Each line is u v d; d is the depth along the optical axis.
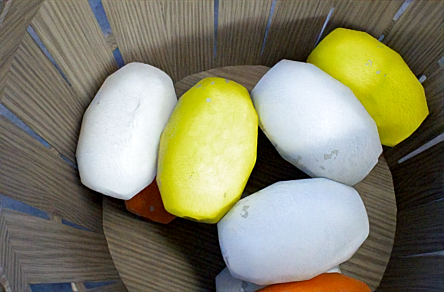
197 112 0.511
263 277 0.495
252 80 0.732
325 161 0.522
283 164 0.705
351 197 0.509
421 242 0.629
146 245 0.667
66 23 0.501
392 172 0.708
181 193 0.500
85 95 0.582
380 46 0.582
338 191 0.507
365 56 0.569
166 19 0.615
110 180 0.534
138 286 0.654
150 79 0.556
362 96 0.566
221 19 0.650
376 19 0.605
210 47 0.693
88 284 0.658
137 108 0.538
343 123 0.515
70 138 0.571
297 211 0.488
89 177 0.538
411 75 0.578
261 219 0.490
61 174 0.556
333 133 0.513
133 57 0.624
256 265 0.489
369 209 0.696
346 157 0.517
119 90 0.545
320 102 0.516
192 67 0.716
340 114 0.516
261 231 0.486
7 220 0.418
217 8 0.766
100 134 0.533
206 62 0.718
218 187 0.498
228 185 0.503
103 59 0.583
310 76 0.529
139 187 0.553
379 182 0.707
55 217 0.528
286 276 0.497
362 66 0.567
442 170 0.617
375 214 0.695
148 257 0.663
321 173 0.532
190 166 0.497
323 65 0.584
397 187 0.700
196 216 0.512
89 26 0.533
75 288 0.502
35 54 0.473
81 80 0.564
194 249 0.669
